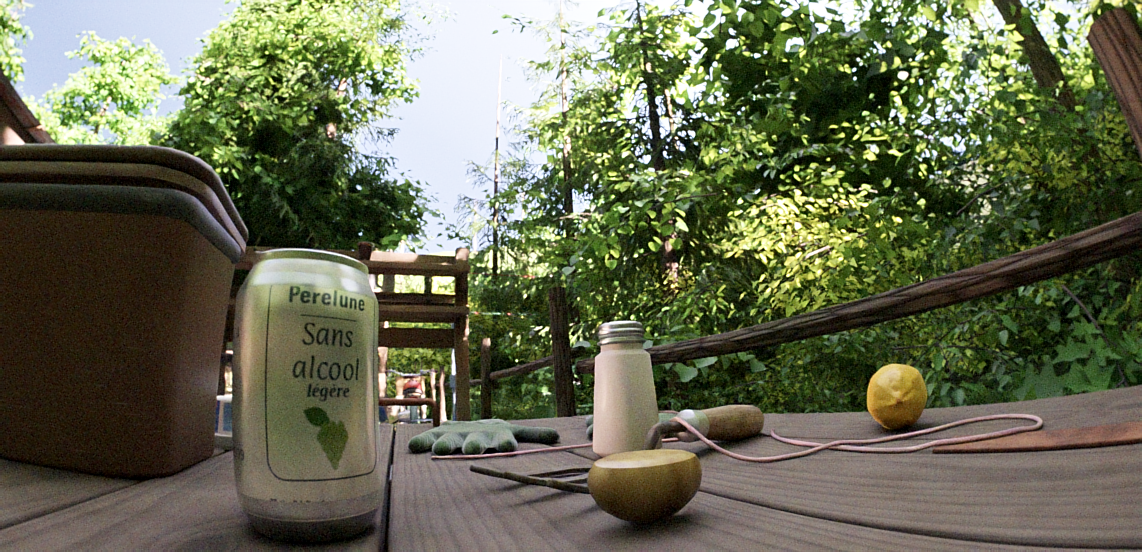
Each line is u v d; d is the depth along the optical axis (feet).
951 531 0.326
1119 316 7.239
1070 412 0.574
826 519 0.484
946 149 25.600
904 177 27.565
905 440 0.804
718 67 37.571
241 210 24.531
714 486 0.727
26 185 0.367
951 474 0.497
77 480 0.415
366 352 0.548
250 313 0.461
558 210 38.935
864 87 22.584
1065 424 0.515
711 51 31.496
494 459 1.170
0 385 0.365
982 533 0.293
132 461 0.529
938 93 24.862
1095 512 0.213
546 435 1.477
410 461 1.111
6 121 3.806
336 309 0.508
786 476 0.719
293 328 0.466
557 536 0.529
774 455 0.926
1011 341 7.279
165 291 0.638
